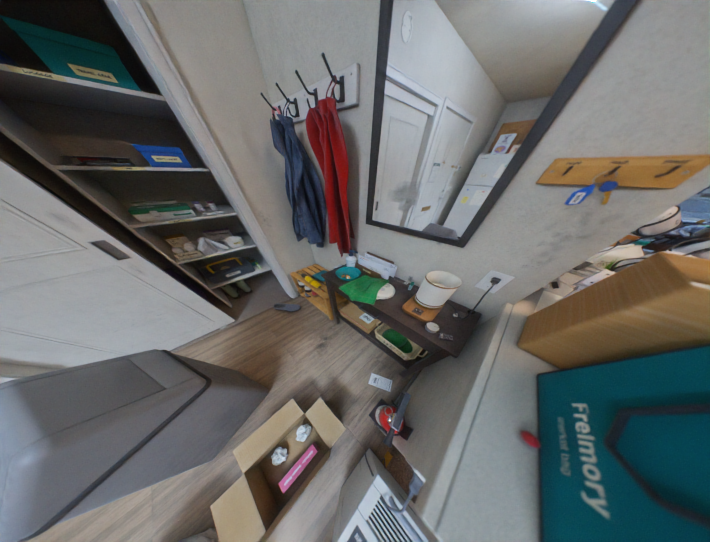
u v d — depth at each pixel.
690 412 0.162
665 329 0.241
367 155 0.599
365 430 0.844
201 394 0.556
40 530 0.331
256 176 0.888
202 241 1.133
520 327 0.484
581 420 0.246
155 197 1.141
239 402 0.757
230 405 0.709
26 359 0.771
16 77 0.545
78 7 0.692
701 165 0.246
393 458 0.763
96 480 0.384
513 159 0.360
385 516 0.427
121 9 0.455
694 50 0.214
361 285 0.806
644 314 0.246
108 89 0.623
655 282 0.253
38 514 0.323
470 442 0.275
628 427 0.201
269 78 0.683
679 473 0.155
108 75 0.639
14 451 0.299
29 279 0.630
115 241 0.715
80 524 0.611
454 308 0.681
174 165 0.871
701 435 0.158
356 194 0.745
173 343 1.174
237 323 1.422
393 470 0.732
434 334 0.575
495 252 0.510
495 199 0.421
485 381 0.357
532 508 0.222
